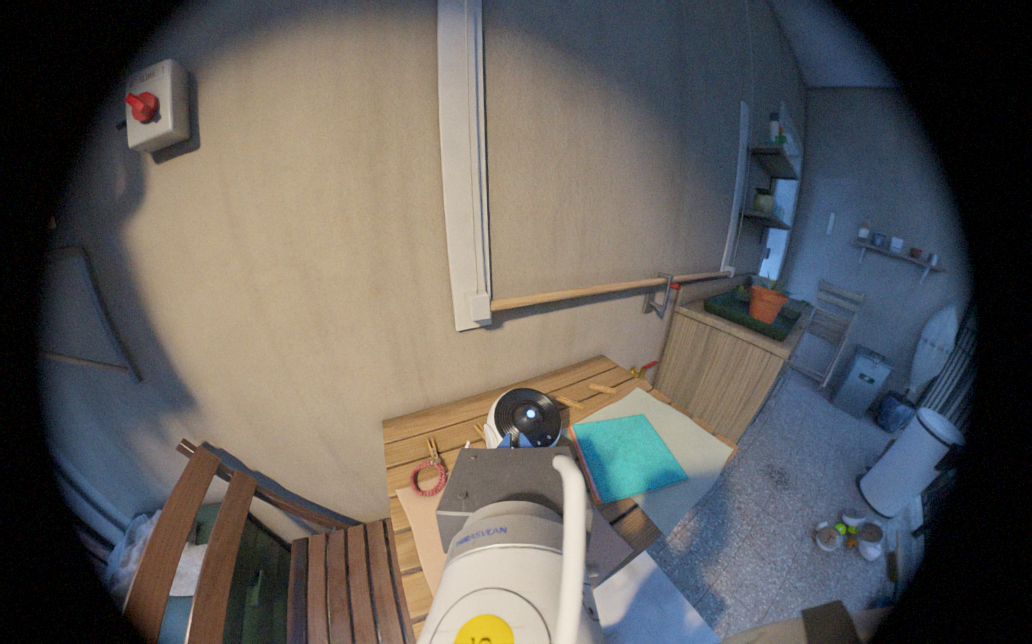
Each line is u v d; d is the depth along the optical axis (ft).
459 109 1.079
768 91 2.162
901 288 2.412
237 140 0.689
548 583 0.234
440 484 1.248
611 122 1.492
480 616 0.191
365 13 0.644
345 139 0.948
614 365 2.346
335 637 0.911
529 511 0.387
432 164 1.197
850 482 2.191
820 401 4.228
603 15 1.038
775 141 2.165
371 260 1.281
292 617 0.938
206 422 1.086
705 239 2.661
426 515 1.105
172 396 0.912
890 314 2.789
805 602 1.164
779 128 2.164
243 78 0.554
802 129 3.410
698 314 2.568
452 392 1.911
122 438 0.713
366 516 2.094
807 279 4.927
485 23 0.887
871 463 2.245
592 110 1.396
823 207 3.921
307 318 1.234
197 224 0.742
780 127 2.181
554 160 1.470
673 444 1.434
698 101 1.710
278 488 1.529
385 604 1.195
